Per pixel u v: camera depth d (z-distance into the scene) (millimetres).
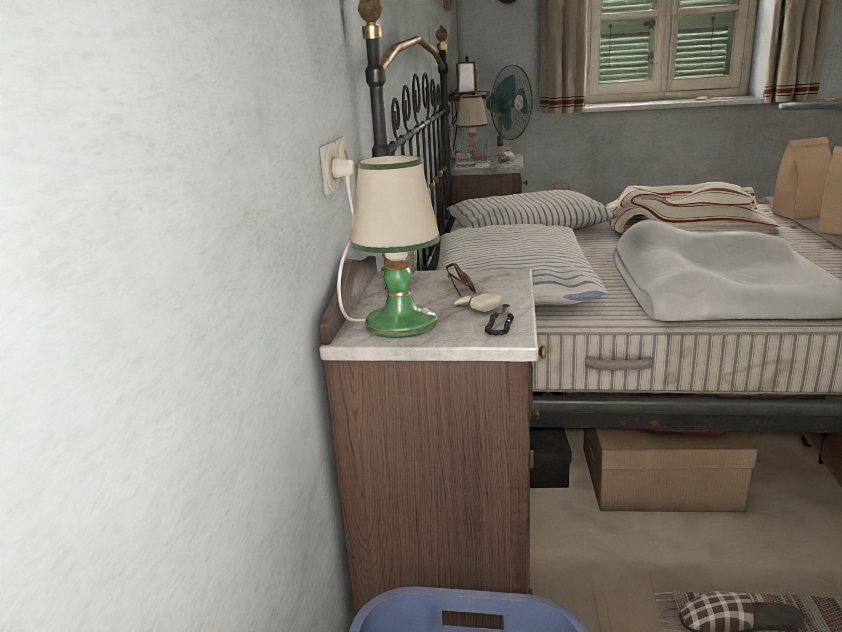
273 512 904
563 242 1800
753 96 3902
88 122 517
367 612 1133
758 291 1528
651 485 1731
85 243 512
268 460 887
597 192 4074
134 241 578
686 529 1688
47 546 469
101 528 530
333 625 1194
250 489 826
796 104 3466
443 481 1147
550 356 1541
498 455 1112
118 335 554
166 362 630
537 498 1844
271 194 904
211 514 721
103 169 535
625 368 1505
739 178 3930
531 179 4101
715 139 3870
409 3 2105
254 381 841
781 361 1469
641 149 3947
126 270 566
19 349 444
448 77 3329
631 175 4009
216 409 734
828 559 1561
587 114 3918
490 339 1061
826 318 1461
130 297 572
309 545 1059
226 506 758
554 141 4000
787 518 1705
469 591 1165
